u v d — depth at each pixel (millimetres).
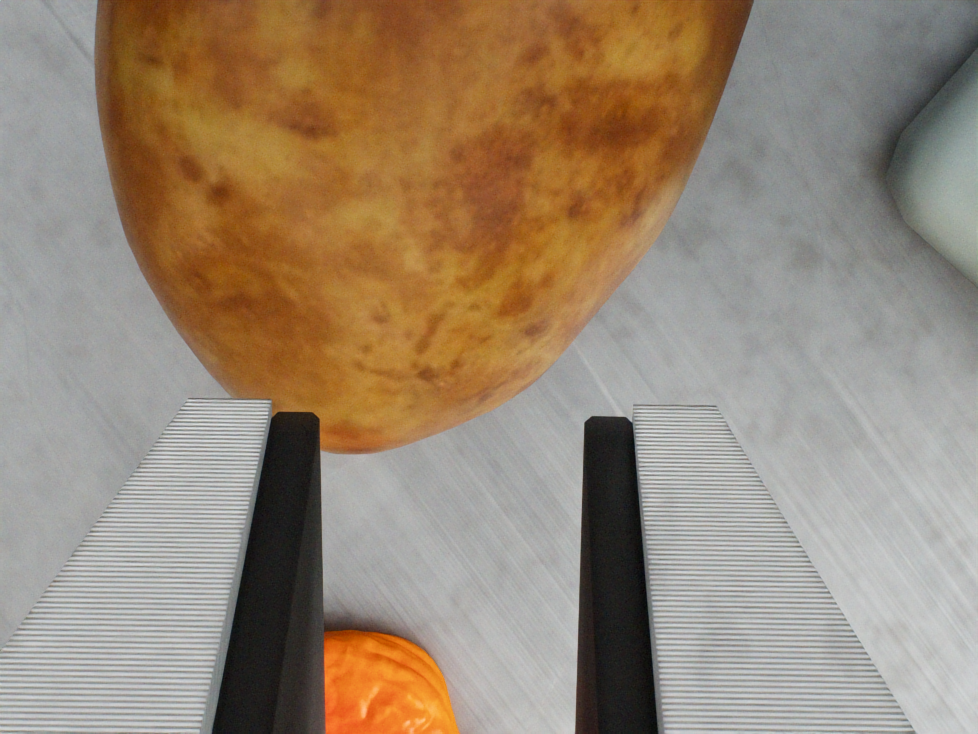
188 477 101
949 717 262
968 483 259
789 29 252
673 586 93
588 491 103
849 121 254
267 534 99
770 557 95
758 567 95
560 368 256
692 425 106
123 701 85
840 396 257
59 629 90
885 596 260
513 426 257
